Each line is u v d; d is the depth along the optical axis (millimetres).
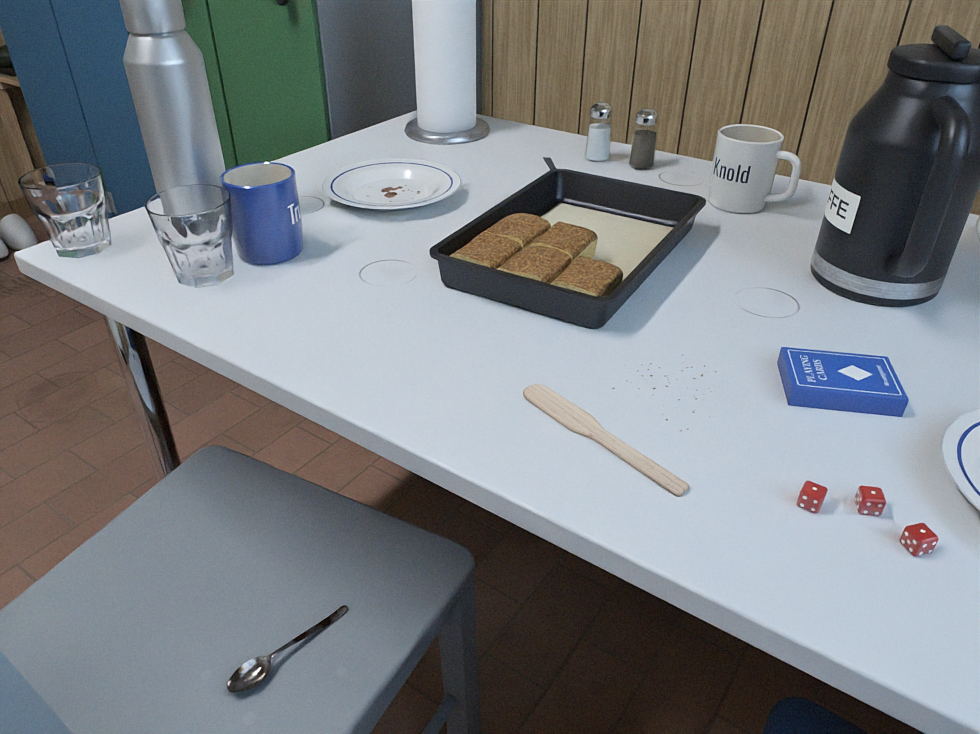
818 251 815
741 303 783
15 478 1614
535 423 615
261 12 1385
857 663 431
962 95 674
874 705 432
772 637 454
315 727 682
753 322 751
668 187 1062
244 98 1525
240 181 858
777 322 751
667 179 1089
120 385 1902
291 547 861
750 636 465
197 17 1494
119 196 2005
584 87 1636
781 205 1008
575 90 1652
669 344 716
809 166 1440
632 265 851
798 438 600
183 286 811
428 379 667
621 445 584
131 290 803
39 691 711
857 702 1189
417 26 1160
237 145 1609
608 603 1346
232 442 1716
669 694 1199
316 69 1371
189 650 748
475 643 938
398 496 1572
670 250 868
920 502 540
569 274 755
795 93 1395
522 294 755
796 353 669
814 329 740
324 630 768
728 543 507
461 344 715
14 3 1867
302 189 1052
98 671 729
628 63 1554
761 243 907
